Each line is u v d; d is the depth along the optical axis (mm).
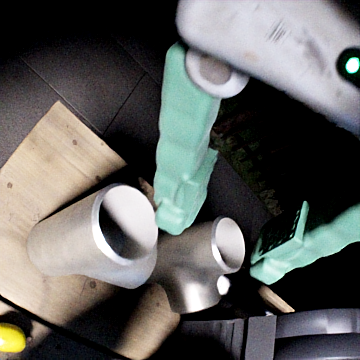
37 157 213
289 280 2328
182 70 81
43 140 221
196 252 201
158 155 118
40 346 169
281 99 1715
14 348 141
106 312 219
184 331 254
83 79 1269
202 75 76
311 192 3073
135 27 1707
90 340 201
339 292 3600
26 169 203
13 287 170
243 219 1995
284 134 3367
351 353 150
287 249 124
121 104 1418
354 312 167
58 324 186
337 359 150
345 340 156
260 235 151
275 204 2544
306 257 125
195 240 203
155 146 1523
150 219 162
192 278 212
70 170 234
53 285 194
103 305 220
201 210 1662
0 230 175
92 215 131
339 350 153
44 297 185
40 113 1052
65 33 1246
